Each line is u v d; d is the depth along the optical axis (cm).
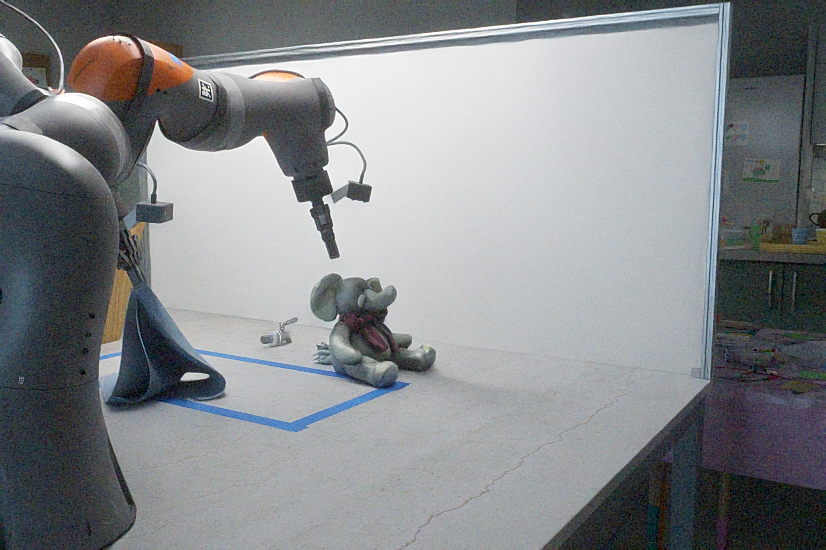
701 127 158.1
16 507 80.7
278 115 142.9
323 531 90.5
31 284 80.8
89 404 87.9
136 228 192.3
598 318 173.2
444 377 161.0
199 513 95.1
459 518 94.2
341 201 206.1
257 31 505.0
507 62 178.2
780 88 485.6
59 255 81.1
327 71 204.2
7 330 81.2
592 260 172.6
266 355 179.9
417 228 194.9
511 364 172.7
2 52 135.3
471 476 107.5
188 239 236.9
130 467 110.0
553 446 119.8
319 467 110.5
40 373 82.1
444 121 188.0
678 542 163.1
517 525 92.4
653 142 163.3
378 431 126.4
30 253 80.0
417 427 128.5
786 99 484.6
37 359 81.8
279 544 87.2
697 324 162.4
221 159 226.6
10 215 78.7
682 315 163.8
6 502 81.1
